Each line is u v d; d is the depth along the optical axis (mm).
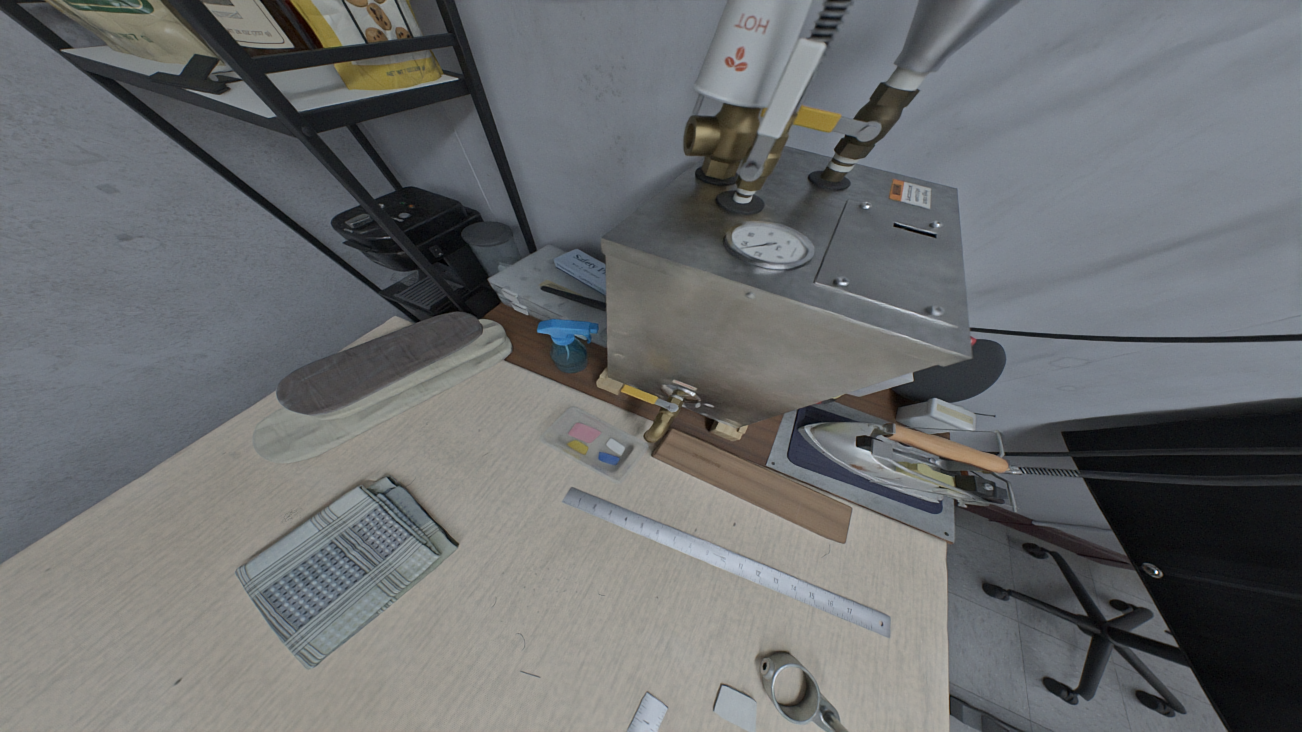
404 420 497
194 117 485
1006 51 262
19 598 343
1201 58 231
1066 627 1075
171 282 560
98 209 461
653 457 486
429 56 383
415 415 503
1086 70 254
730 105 225
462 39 385
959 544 1201
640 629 374
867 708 352
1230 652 389
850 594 414
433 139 620
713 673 358
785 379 294
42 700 304
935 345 182
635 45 357
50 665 317
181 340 613
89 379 543
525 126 510
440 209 639
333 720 313
